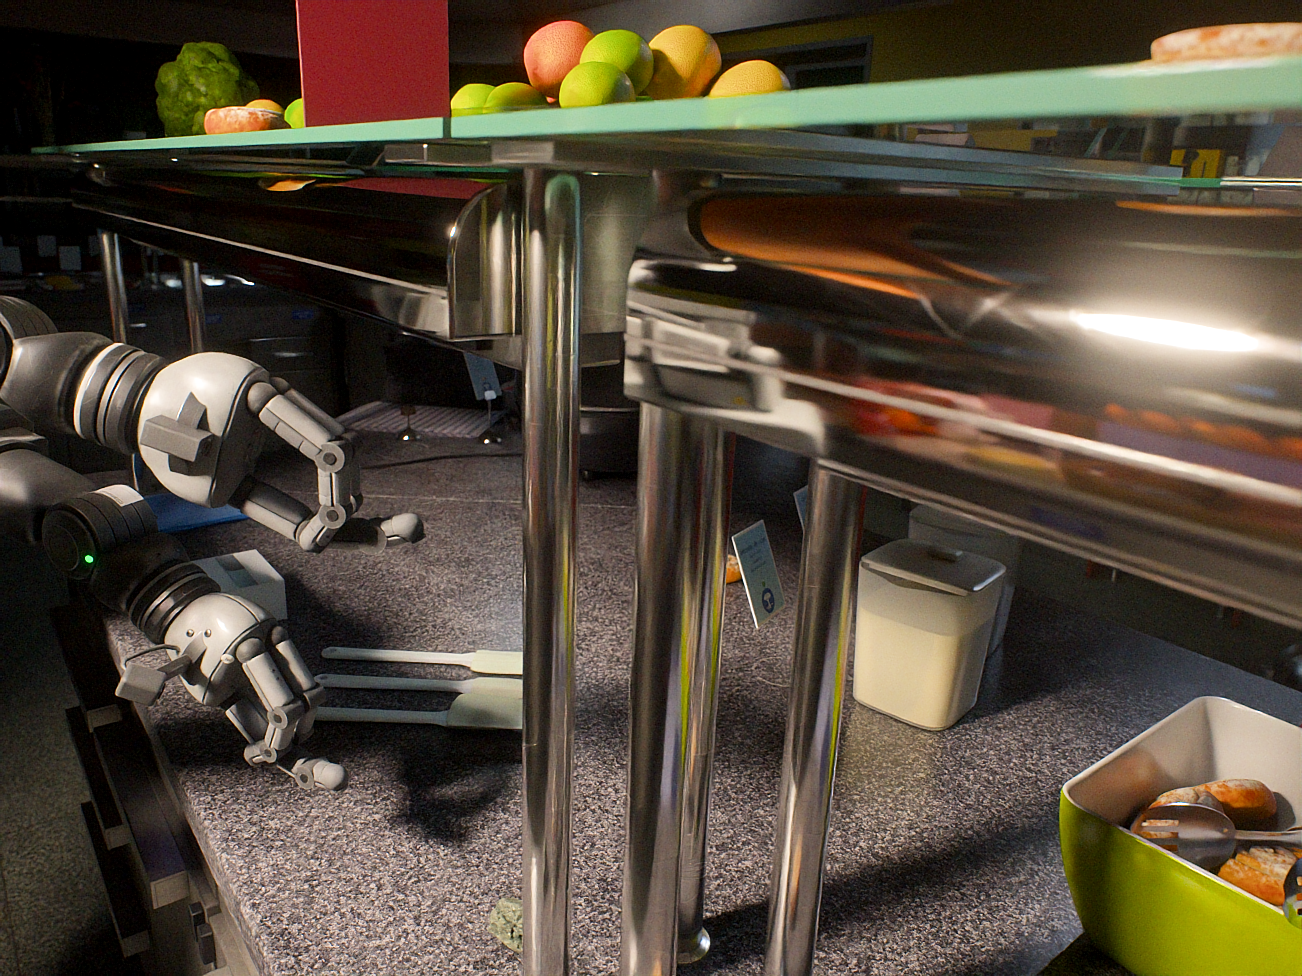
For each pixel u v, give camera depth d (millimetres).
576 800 832
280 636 693
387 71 684
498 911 664
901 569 959
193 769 854
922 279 255
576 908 707
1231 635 3344
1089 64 4096
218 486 549
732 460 565
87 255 5746
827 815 541
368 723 937
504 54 4207
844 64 5233
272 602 1136
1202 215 217
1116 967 672
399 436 1957
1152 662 1125
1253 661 3157
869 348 267
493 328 488
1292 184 506
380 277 532
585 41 745
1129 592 3683
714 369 321
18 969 1764
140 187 1028
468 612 1187
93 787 1473
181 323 4364
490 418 1966
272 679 674
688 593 427
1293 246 195
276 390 560
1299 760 759
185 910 1089
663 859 466
